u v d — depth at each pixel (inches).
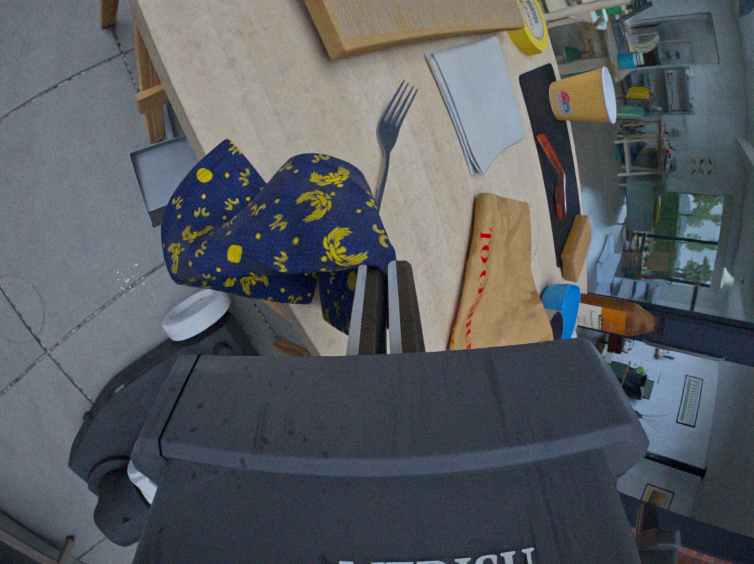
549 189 17.42
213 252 5.38
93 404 25.76
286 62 7.04
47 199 22.18
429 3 7.91
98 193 25.75
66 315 24.83
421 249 11.07
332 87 8.00
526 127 15.18
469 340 13.39
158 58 5.31
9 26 14.19
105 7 17.42
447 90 10.59
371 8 6.71
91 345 26.85
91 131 23.95
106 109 24.45
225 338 29.28
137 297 29.96
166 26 5.03
